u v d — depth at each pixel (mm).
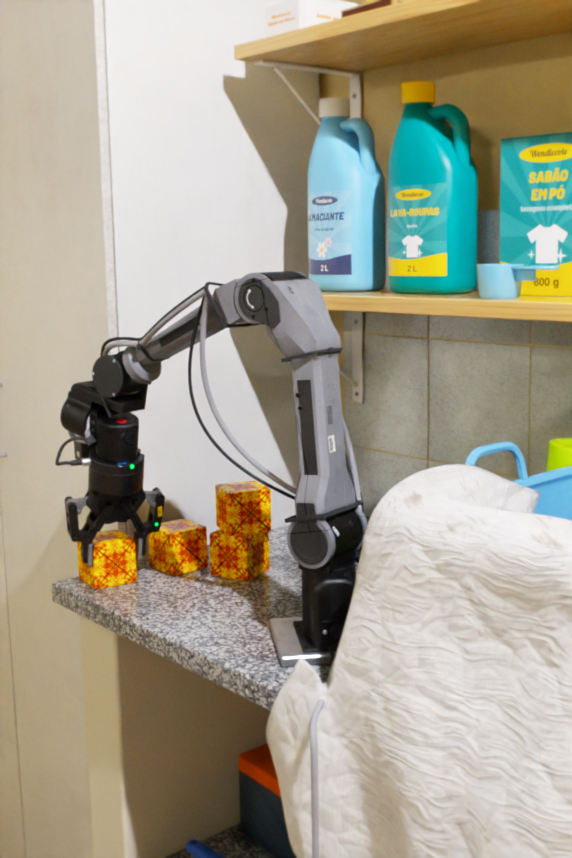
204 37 1620
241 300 1196
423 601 961
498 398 1587
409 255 1452
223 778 1608
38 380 1765
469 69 1554
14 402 1846
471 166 1424
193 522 1564
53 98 1614
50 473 1774
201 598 1417
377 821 1019
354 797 1034
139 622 1329
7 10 1693
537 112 1473
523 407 1554
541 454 1539
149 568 1555
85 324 1622
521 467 1152
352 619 1042
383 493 1802
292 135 1757
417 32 1405
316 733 1012
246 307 1193
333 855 1048
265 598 1412
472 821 900
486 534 916
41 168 1669
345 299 1466
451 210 1408
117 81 1530
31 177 1698
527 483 1153
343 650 1044
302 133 1771
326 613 1183
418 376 1707
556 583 858
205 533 1540
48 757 1922
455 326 1634
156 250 1608
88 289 1602
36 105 1657
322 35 1436
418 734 957
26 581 1899
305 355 1168
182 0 1586
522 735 873
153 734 1510
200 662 1225
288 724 1091
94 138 1537
